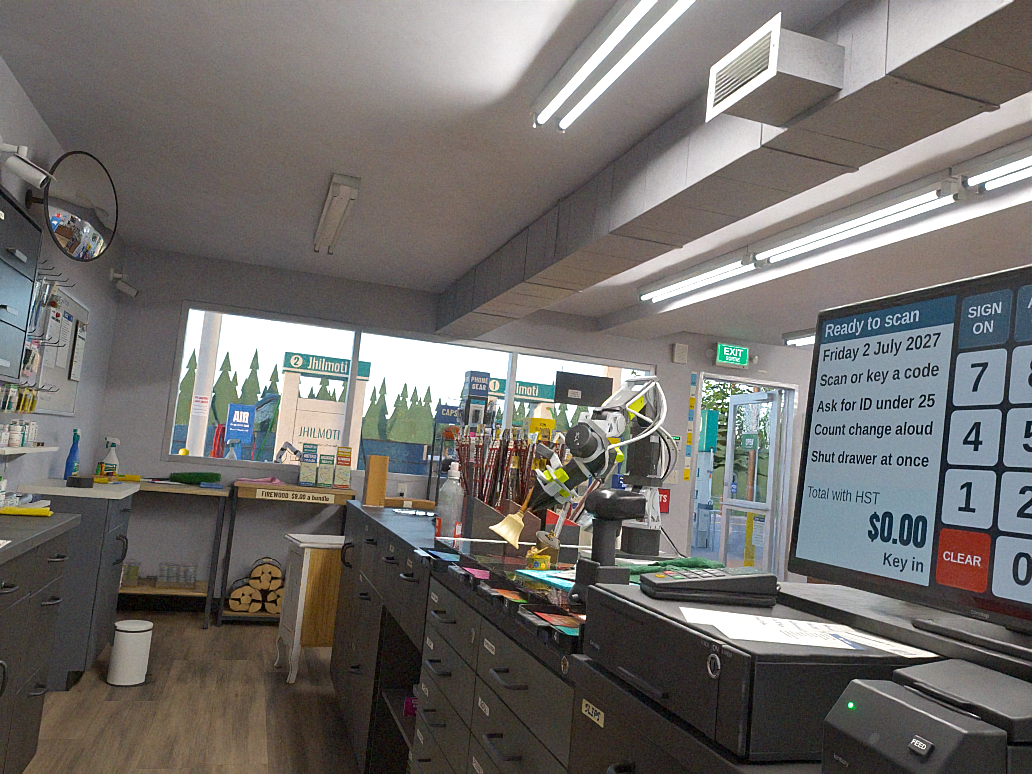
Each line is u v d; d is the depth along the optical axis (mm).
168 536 5537
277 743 3304
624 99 2695
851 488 1109
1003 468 892
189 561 5567
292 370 10572
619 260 3562
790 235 3863
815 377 1227
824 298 5223
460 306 5472
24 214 2650
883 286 4784
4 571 2104
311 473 5607
